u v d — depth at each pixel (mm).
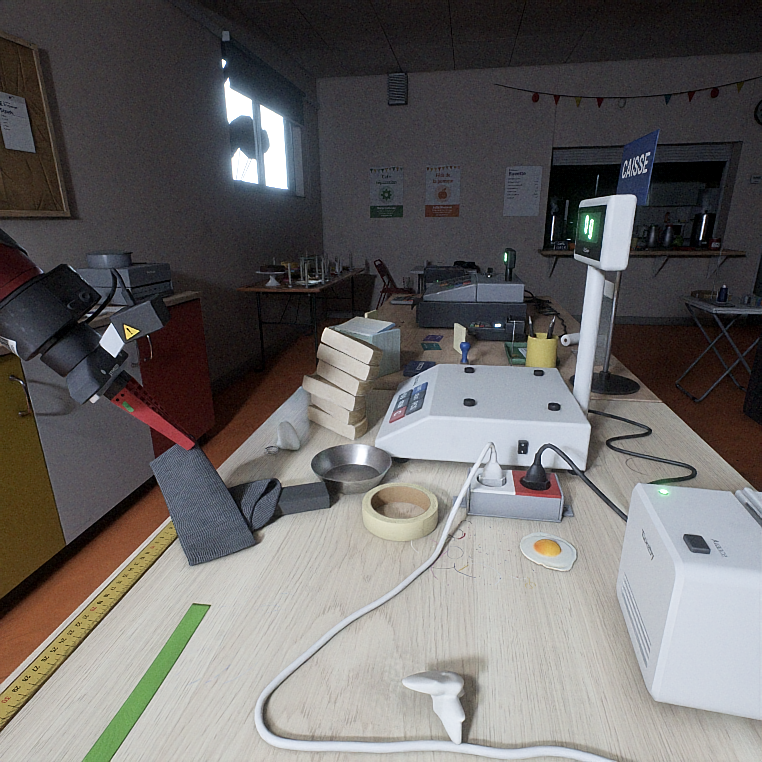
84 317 2032
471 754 358
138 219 2837
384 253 6396
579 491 701
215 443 2965
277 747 364
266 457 812
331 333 920
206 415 2899
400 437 763
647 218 8937
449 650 445
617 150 5808
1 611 1696
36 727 381
